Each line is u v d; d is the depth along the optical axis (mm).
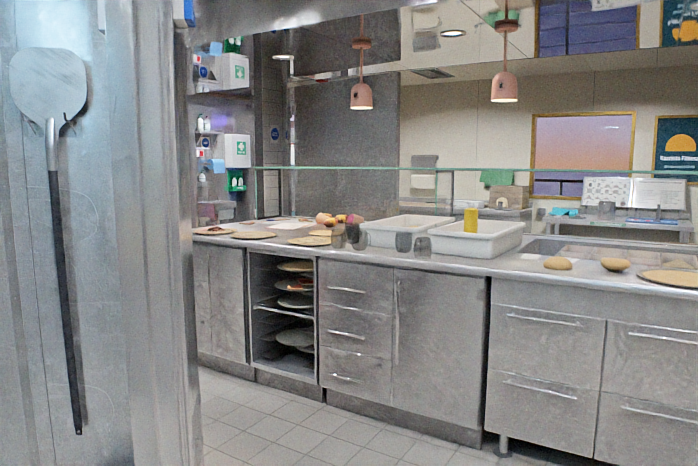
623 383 1914
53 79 1445
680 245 2685
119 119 1265
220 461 2257
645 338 1854
